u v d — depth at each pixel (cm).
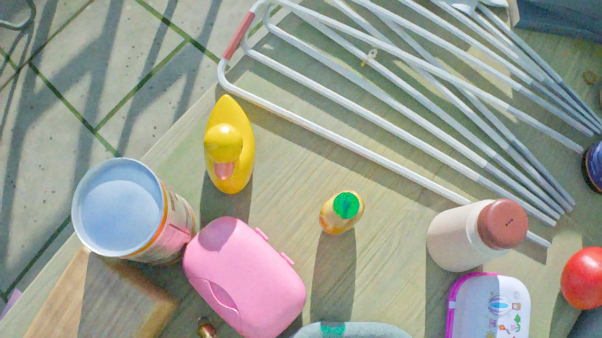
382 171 41.2
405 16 46.4
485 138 42.4
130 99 132.1
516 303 33.2
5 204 121.5
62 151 126.8
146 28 139.8
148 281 35.6
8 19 141.8
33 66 135.7
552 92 44.2
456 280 38.0
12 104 131.4
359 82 43.1
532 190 40.4
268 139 41.9
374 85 43.8
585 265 33.9
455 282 37.8
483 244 30.3
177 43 138.0
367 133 42.3
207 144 34.7
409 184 40.9
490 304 33.1
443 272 38.6
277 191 40.5
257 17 44.4
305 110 42.9
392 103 42.5
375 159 40.8
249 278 34.4
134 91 133.0
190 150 41.5
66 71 134.9
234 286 34.2
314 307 37.5
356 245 39.2
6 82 133.9
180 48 137.6
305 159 41.4
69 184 123.9
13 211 121.0
